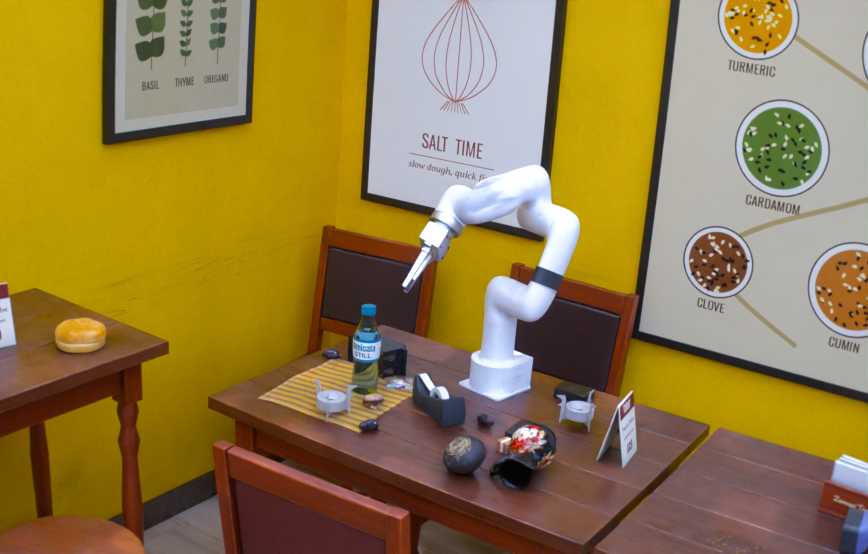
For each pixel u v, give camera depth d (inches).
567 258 94.68
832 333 107.35
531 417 95.27
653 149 115.56
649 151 115.88
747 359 113.52
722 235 112.23
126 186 111.18
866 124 100.77
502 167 126.15
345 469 89.59
